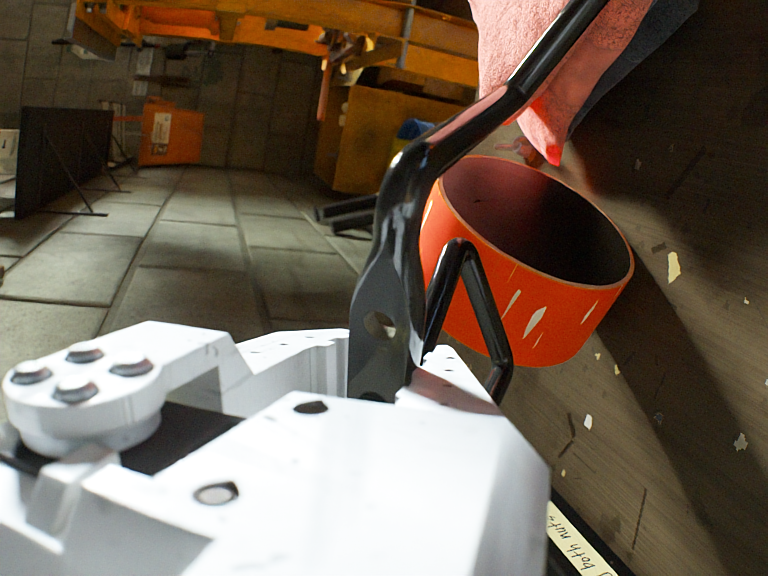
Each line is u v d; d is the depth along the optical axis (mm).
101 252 848
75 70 2288
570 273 207
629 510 227
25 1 2075
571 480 272
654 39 218
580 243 229
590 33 214
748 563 159
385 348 100
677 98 215
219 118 2629
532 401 315
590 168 278
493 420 59
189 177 2062
